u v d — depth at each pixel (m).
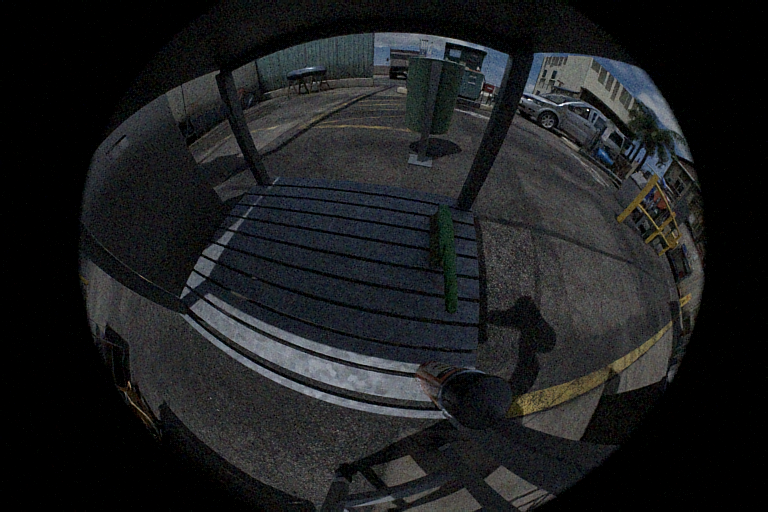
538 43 0.078
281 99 3.606
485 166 0.380
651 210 0.837
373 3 0.070
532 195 1.053
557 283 0.657
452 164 1.148
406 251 0.418
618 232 1.007
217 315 0.283
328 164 1.075
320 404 0.380
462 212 0.505
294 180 0.562
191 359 0.341
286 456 0.218
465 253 0.423
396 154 1.180
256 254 0.388
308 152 1.188
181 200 0.339
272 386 0.387
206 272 0.339
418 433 0.336
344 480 0.161
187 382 0.266
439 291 0.365
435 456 0.272
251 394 0.348
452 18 0.099
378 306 0.342
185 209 0.366
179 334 0.382
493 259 0.718
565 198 1.127
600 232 0.938
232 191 0.923
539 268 0.703
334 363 0.271
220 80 0.186
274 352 0.266
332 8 0.072
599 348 0.425
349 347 0.292
